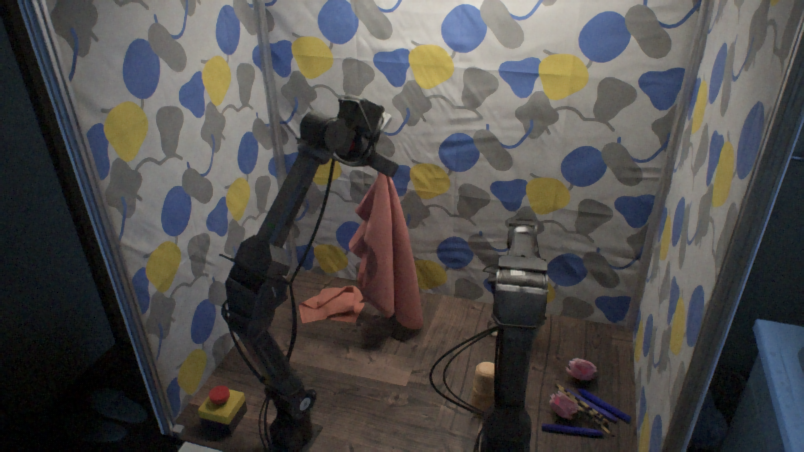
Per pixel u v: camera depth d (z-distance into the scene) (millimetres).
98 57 919
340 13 1289
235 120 1315
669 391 976
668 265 1141
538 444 1194
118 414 2142
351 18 1288
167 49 1068
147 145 1053
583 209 1361
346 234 1592
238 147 1342
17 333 1945
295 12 1317
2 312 1880
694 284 912
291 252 1654
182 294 1216
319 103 1415
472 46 1245
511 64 1241
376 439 1208
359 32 1299
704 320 749
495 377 966
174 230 1161
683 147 1163
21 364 1977
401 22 1261
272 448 1137
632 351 1416
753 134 724
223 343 1399
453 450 1184
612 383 1330
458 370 1369
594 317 1502
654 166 1264
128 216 1032
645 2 1112
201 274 1271
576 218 1377
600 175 1308
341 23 1300
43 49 815
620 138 1255
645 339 1276
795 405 1181
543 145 1310
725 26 956
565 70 1216
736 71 847
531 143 1316
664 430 971
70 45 866
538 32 1193
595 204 1346
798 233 1796
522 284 957
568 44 1189
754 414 1392
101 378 2315
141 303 1097
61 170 1976
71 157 898
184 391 1272
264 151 1459
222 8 1210
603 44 1170
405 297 1387
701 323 838
